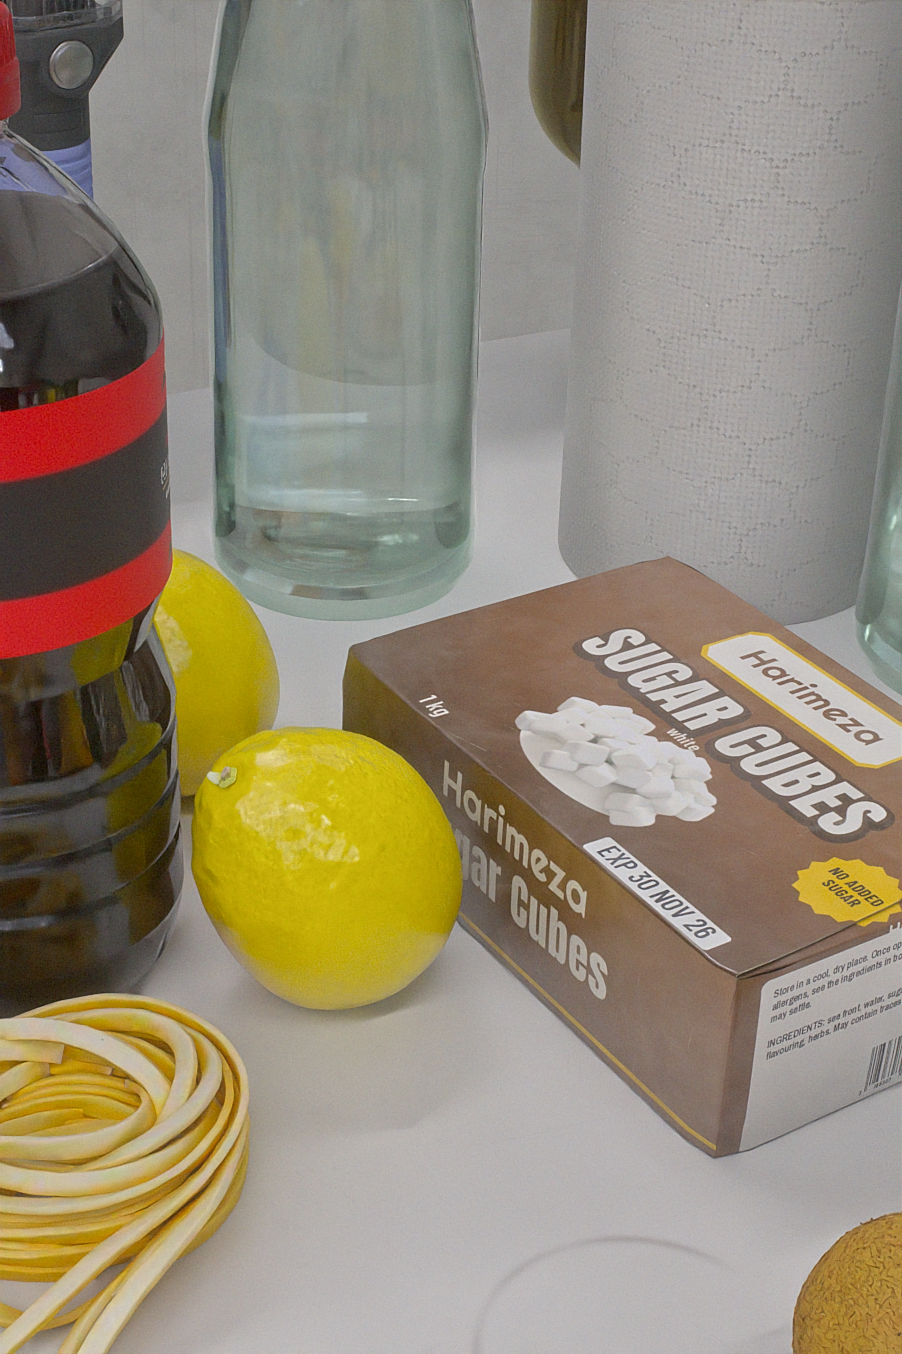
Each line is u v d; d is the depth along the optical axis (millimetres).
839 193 645
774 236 649
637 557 717
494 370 894
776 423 681
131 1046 500
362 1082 526
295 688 680
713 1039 489
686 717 569
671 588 627
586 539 733
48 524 462
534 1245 482
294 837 507
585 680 583
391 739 584
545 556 757
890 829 527
